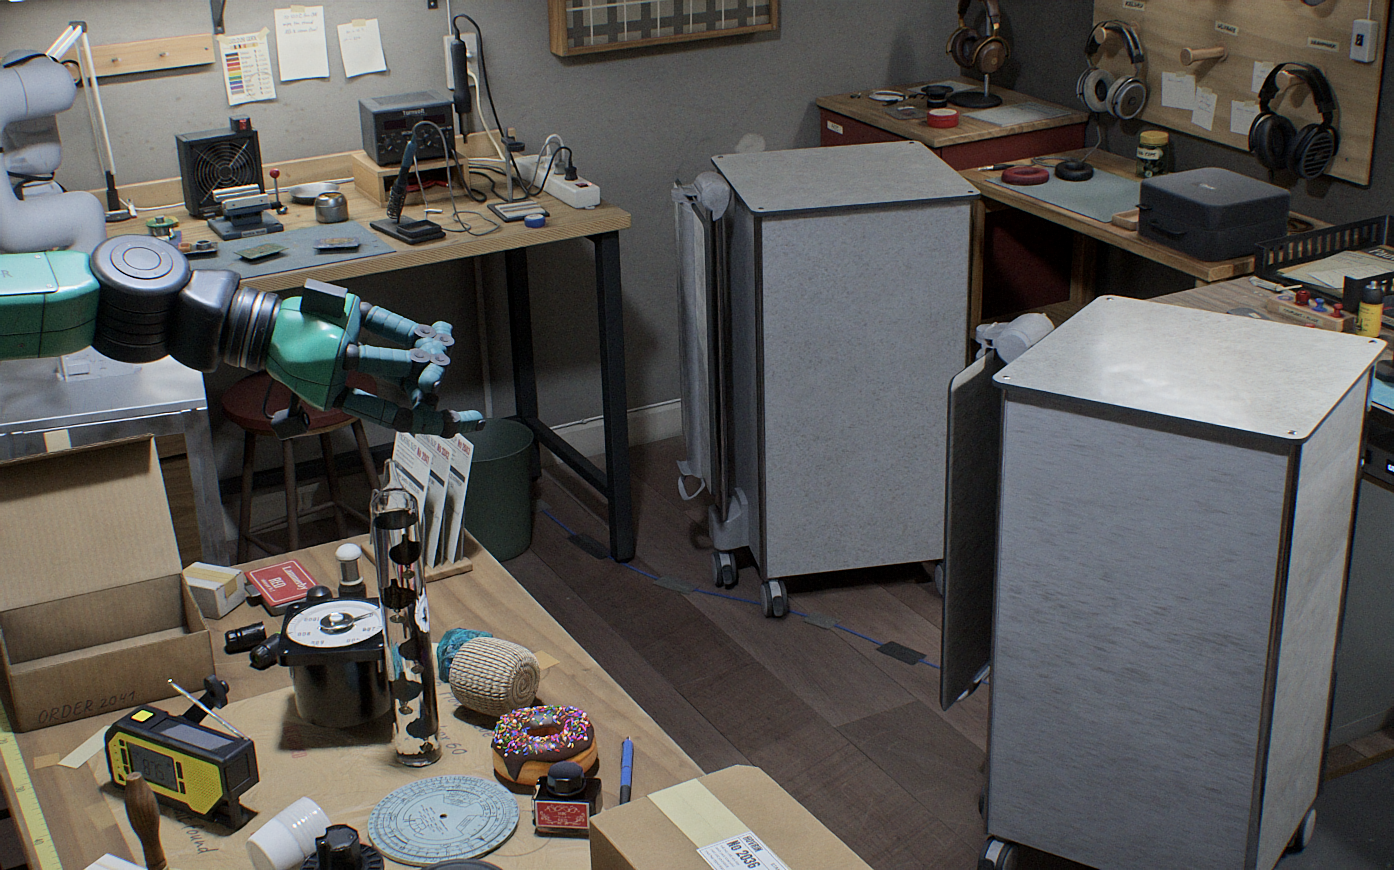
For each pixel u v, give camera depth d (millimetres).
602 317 3870
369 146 3883
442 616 2097
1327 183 3755
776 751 3387
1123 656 2732
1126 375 2673
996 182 4093
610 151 4392
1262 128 3716
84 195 2907
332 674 1821
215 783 1709
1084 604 2738
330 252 3572
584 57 4278
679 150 4478
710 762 3361
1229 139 3930
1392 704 3386
